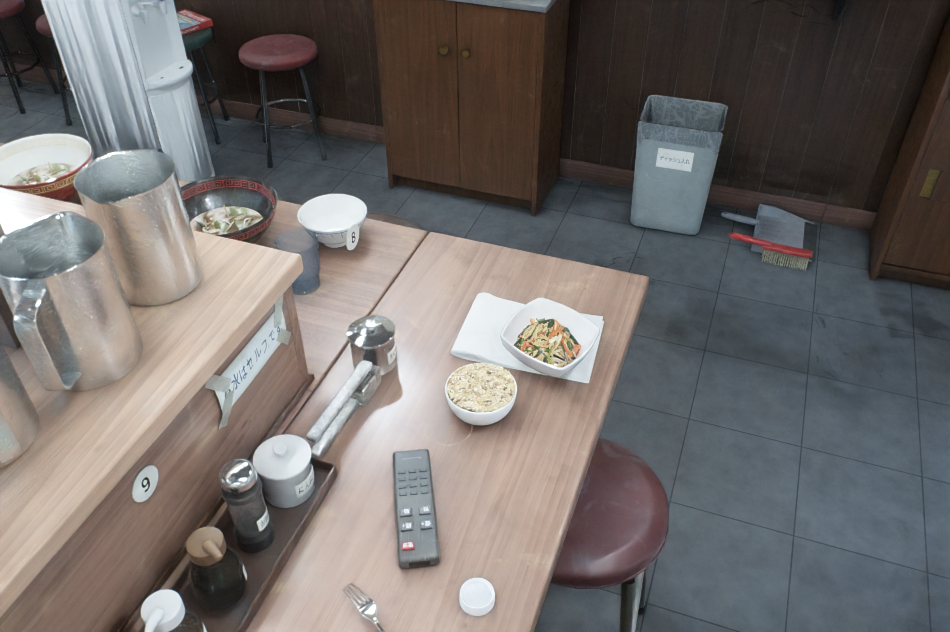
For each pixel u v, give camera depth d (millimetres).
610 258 2883
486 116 2896
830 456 2199
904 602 1872
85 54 2812
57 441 861
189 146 3067
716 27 2754
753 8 2679
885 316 2639
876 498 2094
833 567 1942
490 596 971
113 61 2793
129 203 933
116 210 929
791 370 2451
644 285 1434
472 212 3108
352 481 1109
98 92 2899
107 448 853
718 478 2144
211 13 3410
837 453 2207
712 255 2894
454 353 1293
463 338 1307
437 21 2740
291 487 1045
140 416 887
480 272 1463
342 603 971
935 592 1891
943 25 2522
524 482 1107
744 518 2048
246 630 946
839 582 1912
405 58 2865
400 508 1052
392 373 1268
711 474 2154
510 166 2988
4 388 807
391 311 1381
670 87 2934
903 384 2405
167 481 960
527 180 2999
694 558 1961
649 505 1410
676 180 2859
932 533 2013
